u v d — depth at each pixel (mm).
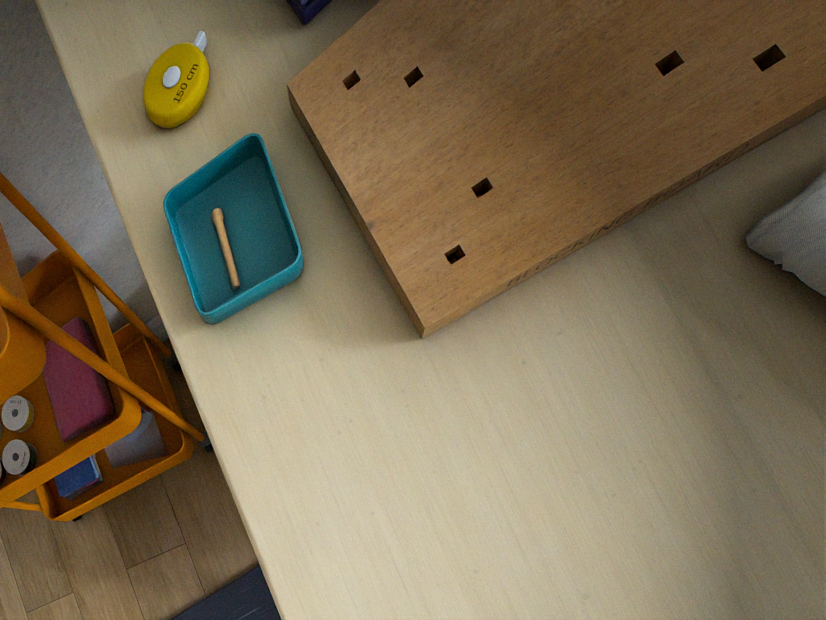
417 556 309
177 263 373
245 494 356
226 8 350
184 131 367
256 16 341
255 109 344
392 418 312
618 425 264
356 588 325
